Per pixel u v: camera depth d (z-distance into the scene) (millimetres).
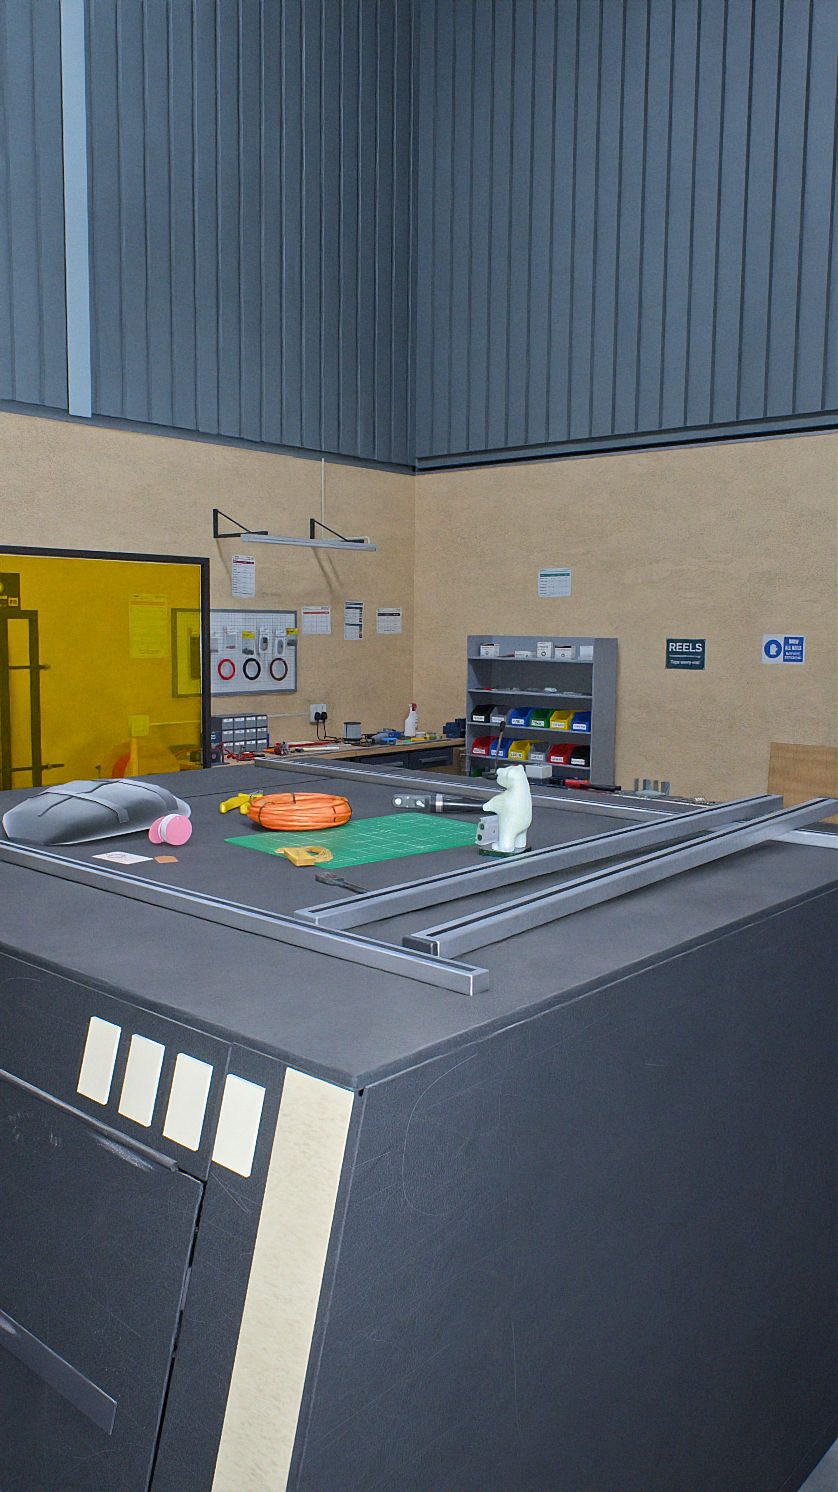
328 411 8551
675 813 2193
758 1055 1564
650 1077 1342
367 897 1473
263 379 8078
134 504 7353
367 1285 993
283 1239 984
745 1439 1634
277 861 1822
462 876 1586
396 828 2110
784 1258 1689
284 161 8055
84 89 6861
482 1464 1145
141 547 7417
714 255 7476
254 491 8079
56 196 6789
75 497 7034
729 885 1692
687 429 7723
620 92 7843
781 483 7283
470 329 8874
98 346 7087
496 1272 1137
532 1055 1155
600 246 8032
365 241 8698
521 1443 1196
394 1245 1016
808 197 7043
